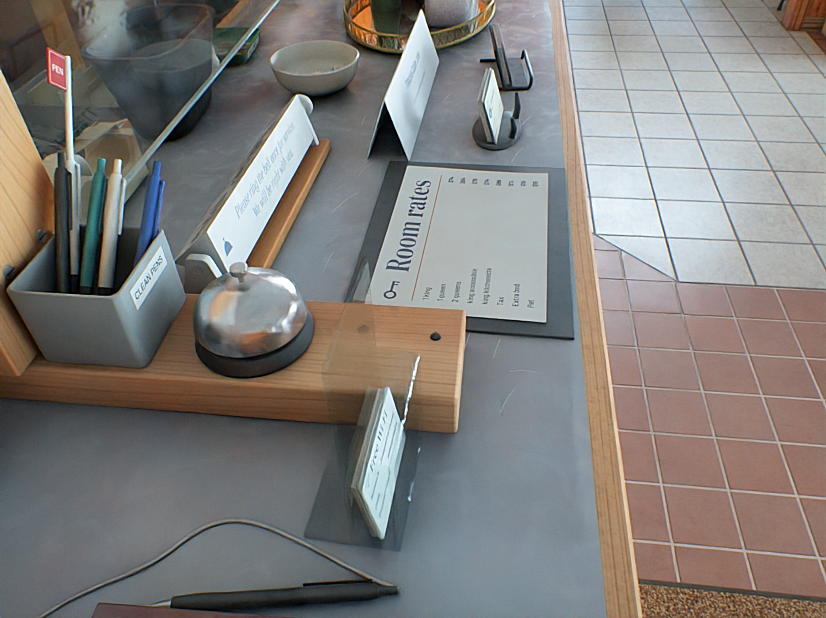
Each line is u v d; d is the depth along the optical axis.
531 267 0.586
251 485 0.434
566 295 0.559
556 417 0.467
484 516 0.412
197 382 0.455
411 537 0.403
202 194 0.702
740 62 3.531
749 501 1.605
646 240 2.394
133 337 0.443
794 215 2.479
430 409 0.443
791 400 1.830
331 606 0.373
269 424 0.471
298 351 0.463
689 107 3.161
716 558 1.501
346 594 0.369
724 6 4.177
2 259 0.435
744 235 2.397
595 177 2.723
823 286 2.177
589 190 2.655
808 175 2.681
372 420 0.403
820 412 1.797
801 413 1.796
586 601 0.371
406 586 0.380
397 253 0.608
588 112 3.157
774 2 4.202
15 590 0.386
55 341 0.453
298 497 0.426
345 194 0.693
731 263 2.281
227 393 0.458
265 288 0.450
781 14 4.040
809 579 1.459
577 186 0.690
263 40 1.030
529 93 0.859
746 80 3.363
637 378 1.908
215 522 0.412
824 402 1.823
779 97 3.209
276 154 0.646
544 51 0.961
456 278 0.579
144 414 0.481
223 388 0.455
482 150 0.752
